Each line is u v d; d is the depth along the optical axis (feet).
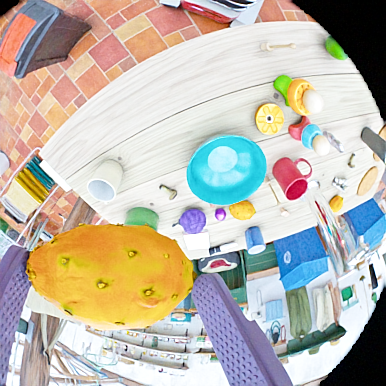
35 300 1.451
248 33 0.493
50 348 1.281
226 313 0.214
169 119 1.110
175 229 2.147
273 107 0.806
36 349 1.168
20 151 4.259
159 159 1.390
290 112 0.831
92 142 1.313
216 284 0.271
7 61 0.996
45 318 1.455
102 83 2.797
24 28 0.675
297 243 3.978
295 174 0.973
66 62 2.305
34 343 1.204
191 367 5.149
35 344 1.206
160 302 0.211
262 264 6.129
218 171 1.374
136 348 7.179
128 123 1.164
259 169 1.109
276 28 0.372
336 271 0.691
